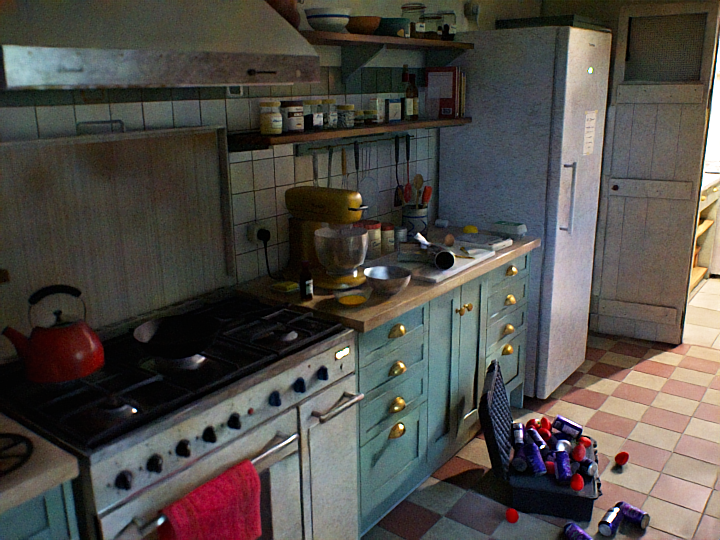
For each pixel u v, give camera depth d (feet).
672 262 13.136
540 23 11.788
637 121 12.818
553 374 11.192
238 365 5.935
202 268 7.386
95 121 6.018
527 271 10.351
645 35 12.677
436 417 8.694
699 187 12.779
